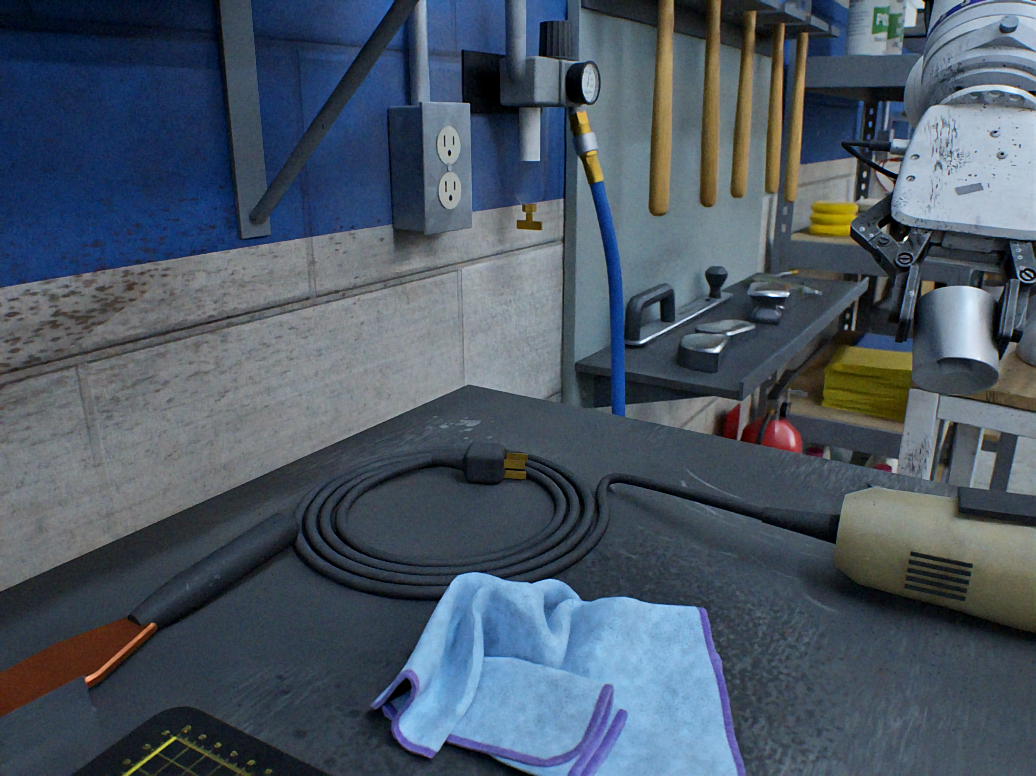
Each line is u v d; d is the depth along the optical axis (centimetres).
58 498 50.0
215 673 38.1
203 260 56.2
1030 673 37.4
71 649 38.4
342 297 68.6
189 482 58.4
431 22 72.0
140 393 53.8
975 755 32.5
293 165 54.4
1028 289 46.0
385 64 68.0
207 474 59.7
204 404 58.4
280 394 64.5
